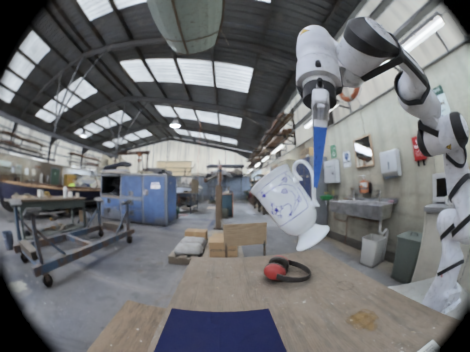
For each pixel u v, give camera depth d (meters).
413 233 1.028
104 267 1.320
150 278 1.427
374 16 1.142
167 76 5.312
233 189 14.996
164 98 6.933
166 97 6.982
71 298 0.526
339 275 0.502
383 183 1.731
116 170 3.992
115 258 1.657
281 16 2.376
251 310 0.366
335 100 0.223
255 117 7.260
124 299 0.912
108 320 0.564
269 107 6.835
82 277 0.911
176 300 0.384
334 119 3.222
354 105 2.492
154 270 1.638
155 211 4.009
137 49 3.491
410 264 0.841
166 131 12.899
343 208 2.178
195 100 7.225
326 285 0.454
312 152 3.464
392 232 1.457
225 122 9.551
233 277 0.579
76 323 0.320
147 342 0.312
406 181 1.318
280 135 5.105
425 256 0.604
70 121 5.961
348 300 0.332
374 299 0.286
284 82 4.888
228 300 0.419
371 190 1.967
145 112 9.250
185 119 9.916
